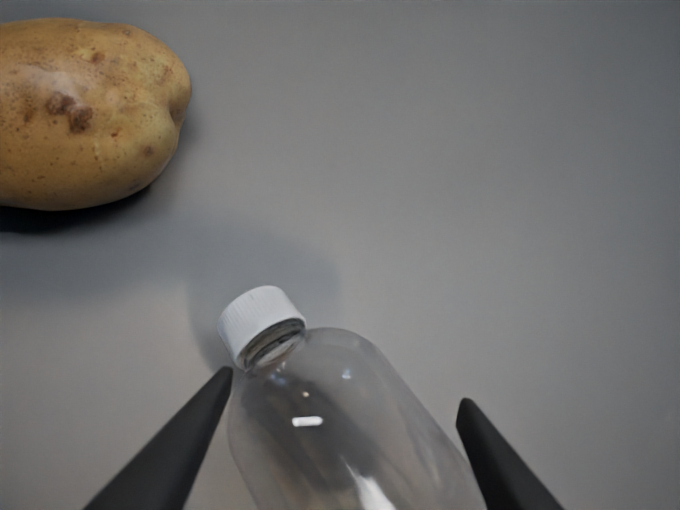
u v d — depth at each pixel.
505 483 0.106
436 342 0.236
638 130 0.304
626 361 0.251
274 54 0.273
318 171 0.255
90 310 0.213
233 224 0.237
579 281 0.261
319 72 0.275
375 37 0.290
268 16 0.281
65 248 0.219
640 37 0.332
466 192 0.267
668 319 0.263
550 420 0.233
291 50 0.276
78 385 0.202
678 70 0.328
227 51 0.269
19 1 0.256
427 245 0.252
